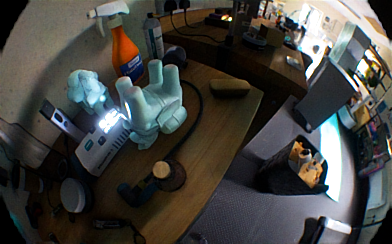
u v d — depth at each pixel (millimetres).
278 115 1340
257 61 298
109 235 118
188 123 241
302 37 2250
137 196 157
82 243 83
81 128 223
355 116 1110
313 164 539
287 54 372
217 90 249
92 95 180
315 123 1089
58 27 99
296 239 584
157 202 164
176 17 394
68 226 98
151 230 138
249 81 404
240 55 314
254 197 873
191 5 426
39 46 76
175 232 140
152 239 129
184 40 377
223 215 802
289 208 784
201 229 739
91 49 232
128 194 149
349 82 515
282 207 799
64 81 202
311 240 520
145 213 152
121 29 182
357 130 1095
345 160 970
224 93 259
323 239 400
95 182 166
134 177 182
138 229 136
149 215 151
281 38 357
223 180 957
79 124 229
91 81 161
